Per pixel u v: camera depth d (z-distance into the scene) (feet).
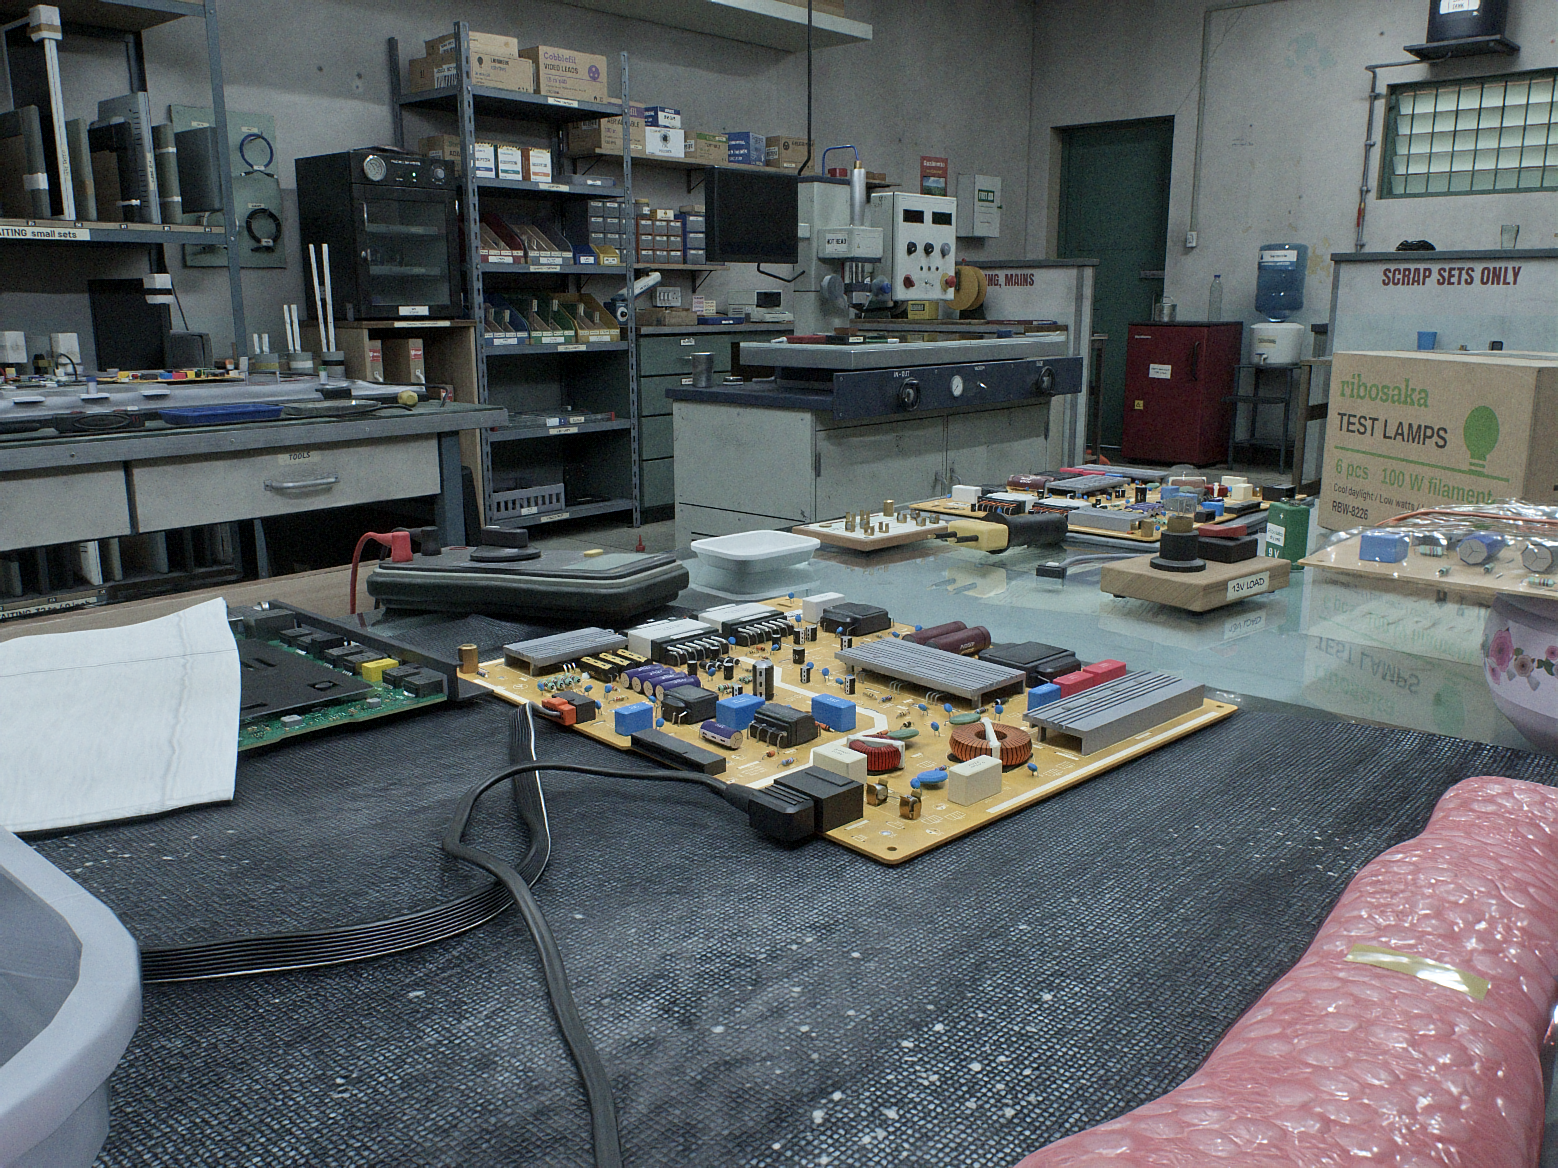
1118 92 25.724
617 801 1.546
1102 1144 0.711
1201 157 24.827
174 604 3.181
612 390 18.229
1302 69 23.336
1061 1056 1.027
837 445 11.236
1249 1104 0.763
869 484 11.666
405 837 1.444
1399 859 1.174
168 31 14.032
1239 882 1.332
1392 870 1.149
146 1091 0.983
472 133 15.273
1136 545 3.123
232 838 1.441
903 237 13.457
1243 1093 0.779
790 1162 0.902
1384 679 2.194
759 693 1.885
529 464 18.563
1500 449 2.717
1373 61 22.531
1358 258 16.062
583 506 17.607
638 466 18.047
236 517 6.890
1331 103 23.103
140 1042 1.047
